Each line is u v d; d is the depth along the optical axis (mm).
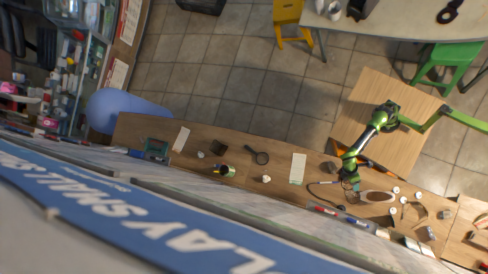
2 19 2955
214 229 535
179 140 1923
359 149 1026
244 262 411
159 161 1751
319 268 495
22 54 3124
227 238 502
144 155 1791
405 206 1451
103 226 379
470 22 1372
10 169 545
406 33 1474
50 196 437
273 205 1194
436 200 1374
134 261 307
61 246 276
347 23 1588
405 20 1468
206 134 1842
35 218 323
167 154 1975
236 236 532
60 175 640
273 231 672
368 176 1510
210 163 1860
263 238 583
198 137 1866
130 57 2961
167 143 1960
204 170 1883
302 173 1650
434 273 783
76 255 270
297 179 1666
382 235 1389
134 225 426
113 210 473
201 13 2702
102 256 290
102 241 308
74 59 2506
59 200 431
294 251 564
